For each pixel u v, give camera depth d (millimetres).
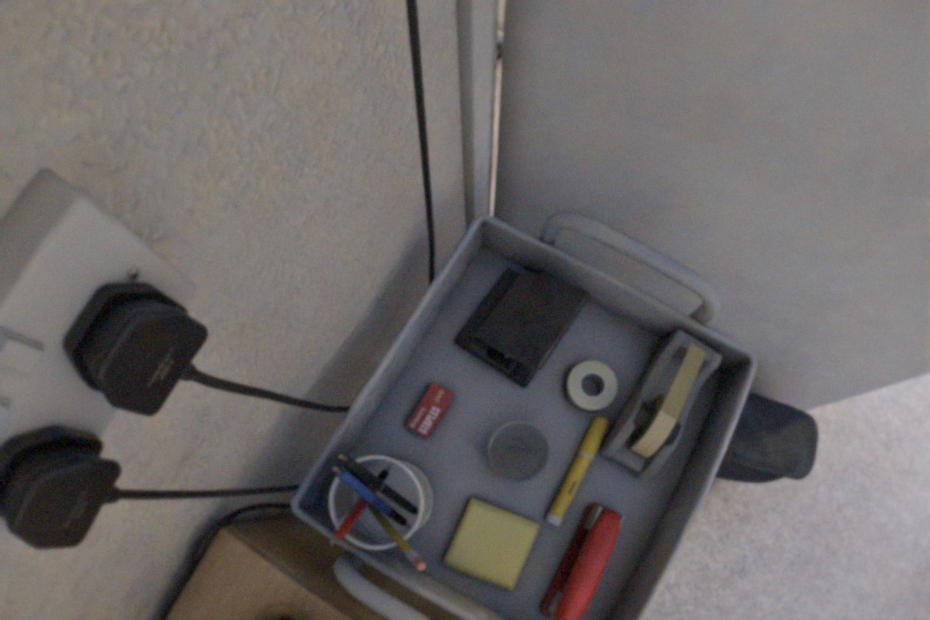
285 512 576
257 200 267
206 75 188
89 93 141
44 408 149
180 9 156
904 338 604
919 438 1116
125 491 195
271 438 440
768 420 871
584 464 477
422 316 496
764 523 1070
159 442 280
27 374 133
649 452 444
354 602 387
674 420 436
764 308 706
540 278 509
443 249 645
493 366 526
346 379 554
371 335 559
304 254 344
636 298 490
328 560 460
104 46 136
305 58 239
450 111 442
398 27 296
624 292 493
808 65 328
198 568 358
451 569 458
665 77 409
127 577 298
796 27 304
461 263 531
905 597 955
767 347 820
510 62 464
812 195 458
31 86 118
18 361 128
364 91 305
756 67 356
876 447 1118
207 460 347
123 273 163
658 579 389
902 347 627
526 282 513
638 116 469
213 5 169
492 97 480
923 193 374
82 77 135
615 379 504
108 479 167
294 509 416
